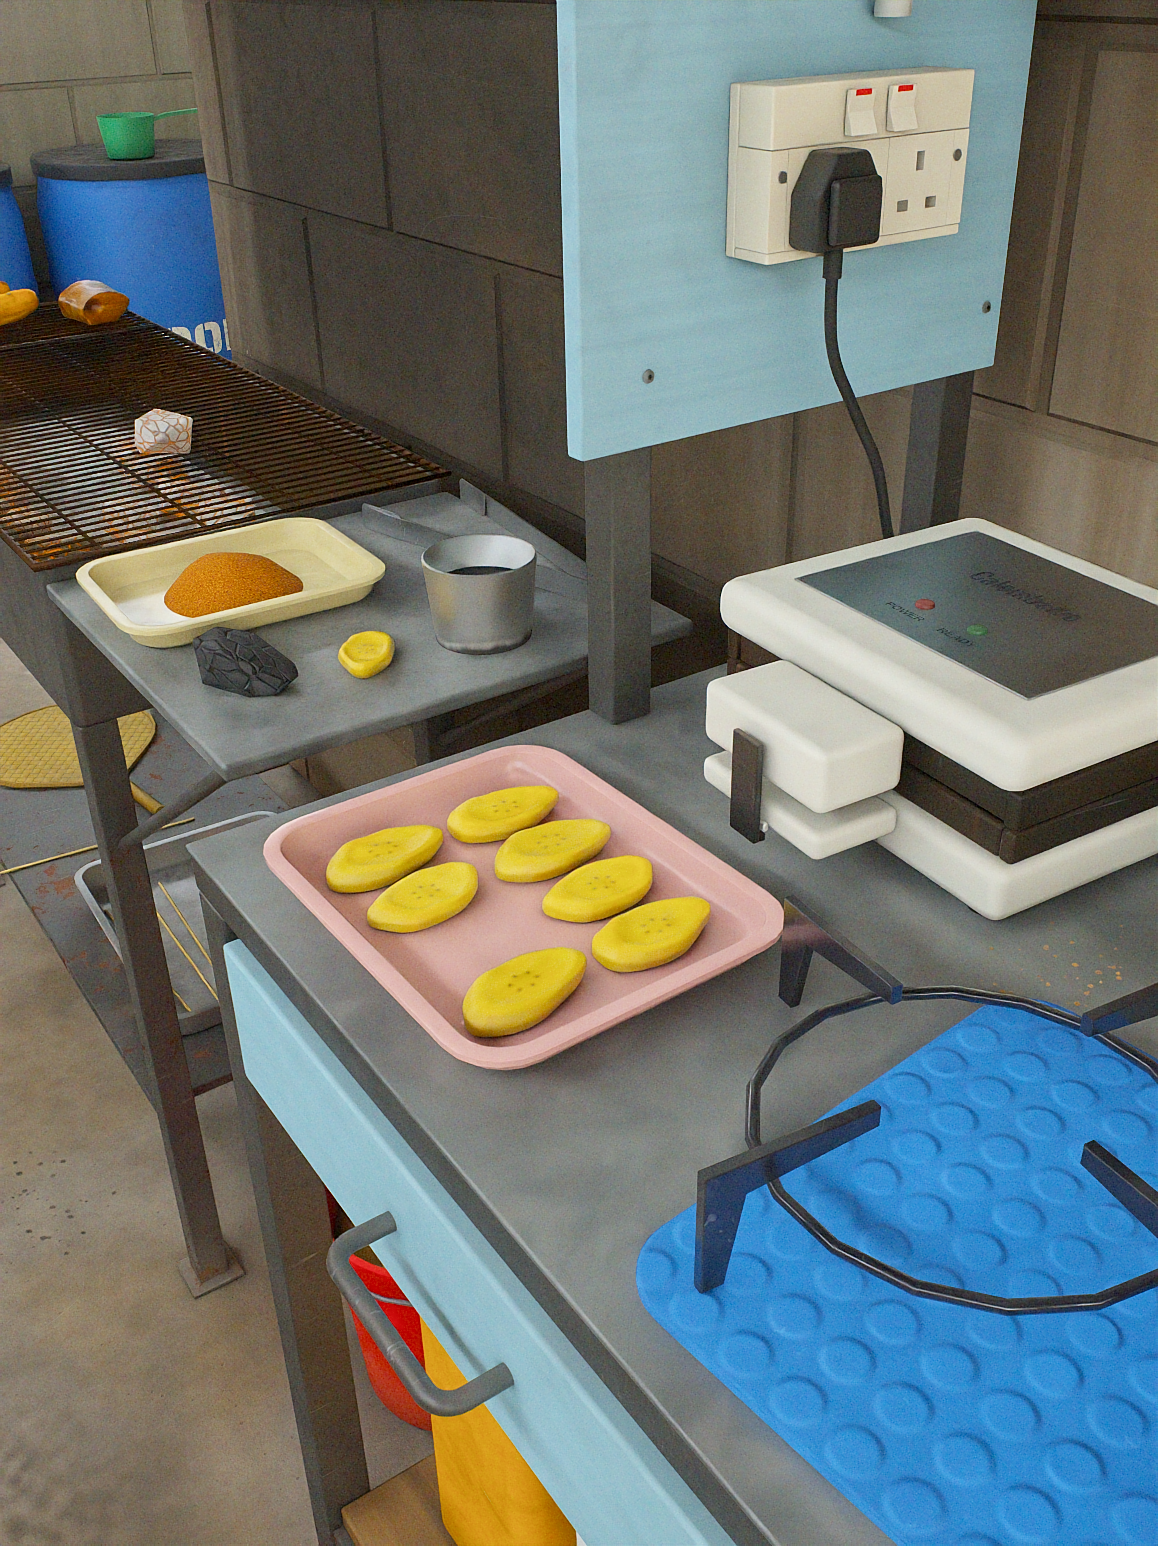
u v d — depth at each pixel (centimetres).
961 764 69.4
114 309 183.2
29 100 361.2
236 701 94.4
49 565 112.2
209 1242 151.3
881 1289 52.1
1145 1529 44.1
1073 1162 57.3
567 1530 93.0
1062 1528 44.2
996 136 87.1
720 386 82.7
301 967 70.0
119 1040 152.5
